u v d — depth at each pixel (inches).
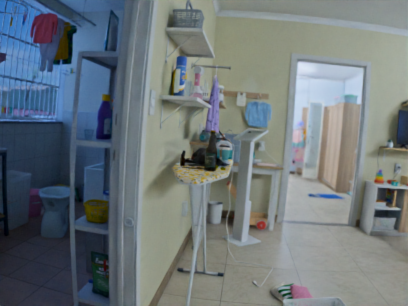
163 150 71.29
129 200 53.87
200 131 124.54
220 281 88.37
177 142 86.17
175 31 63.25
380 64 144.27
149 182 61.85
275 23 148.62
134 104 53.04
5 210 98.55
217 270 95.71
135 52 52.65
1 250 87.15
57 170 160.22
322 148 281.97
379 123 145.65
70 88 160.36
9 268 77.34
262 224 138.71
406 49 142.41
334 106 257.25
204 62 125.04
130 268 54.49
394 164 145.65
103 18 156.98
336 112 251.60
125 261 54.51
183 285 84.16
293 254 111.95
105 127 66.77
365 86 145.59
